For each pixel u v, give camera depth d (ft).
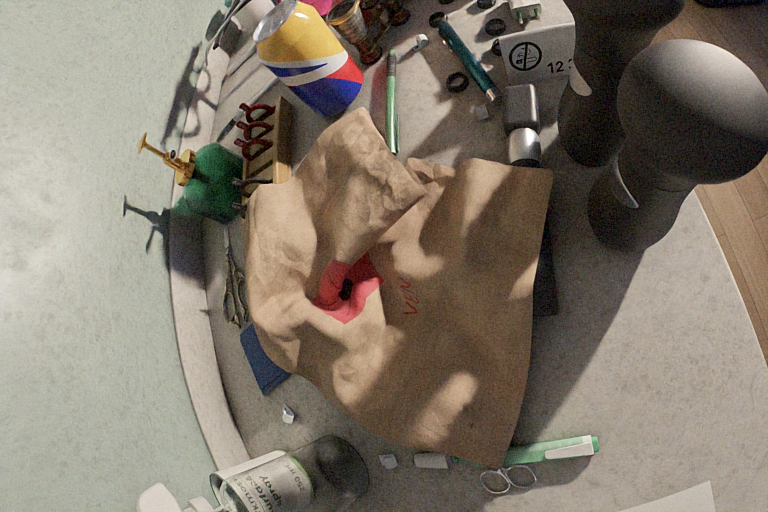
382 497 0.669
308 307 0.694
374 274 0.800
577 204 0.866
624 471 0.718
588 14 0.386
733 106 0.308
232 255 0.799
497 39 0.958
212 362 0.678
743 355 0.789
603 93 0.586
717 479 0.710
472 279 0.686
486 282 0.684
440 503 0.678
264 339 0.620
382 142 0.766
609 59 0.497
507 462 0.689
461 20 1.008
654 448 0.733
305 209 0.803
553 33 0.831
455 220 0.754
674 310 0.812
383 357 0.727
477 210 0.743
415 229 0.825
